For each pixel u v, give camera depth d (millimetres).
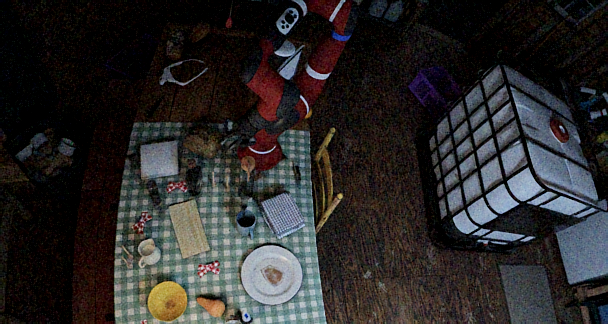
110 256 903
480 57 3656
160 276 875
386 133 2518
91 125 1001
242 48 1102
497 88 1876
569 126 2316
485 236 2625
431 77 2890
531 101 1998
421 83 2874
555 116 2190
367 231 2288
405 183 2575
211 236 1020
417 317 2459
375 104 2480
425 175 2607
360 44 2443
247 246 1115
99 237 865
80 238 800
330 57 868
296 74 1305
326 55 854
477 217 2260
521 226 2412
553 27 3332
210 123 1018
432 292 2587
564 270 3907
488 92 1976
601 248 3393
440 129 2442
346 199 2206
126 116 917
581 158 2315
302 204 1290
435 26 3214
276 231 1151
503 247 2978
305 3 615
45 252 860
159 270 874
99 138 831
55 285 903
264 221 1171
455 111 2271
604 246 3360
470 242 2678
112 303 901
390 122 2561
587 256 3546
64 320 933
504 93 1894
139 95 951
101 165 853
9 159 544
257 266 1133
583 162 2322
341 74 2280
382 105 2528
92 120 1001
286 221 1181
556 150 2063
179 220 929
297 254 1254
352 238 2201
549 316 3532
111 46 997
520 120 1893
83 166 796
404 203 2540
